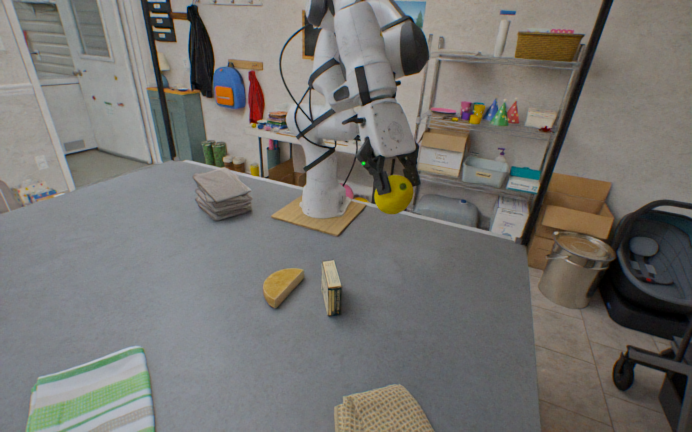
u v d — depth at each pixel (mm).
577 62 1922
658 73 1987
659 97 2027
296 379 644
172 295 830
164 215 1187
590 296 2018
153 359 666
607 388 1568
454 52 2029
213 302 816
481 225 2668
